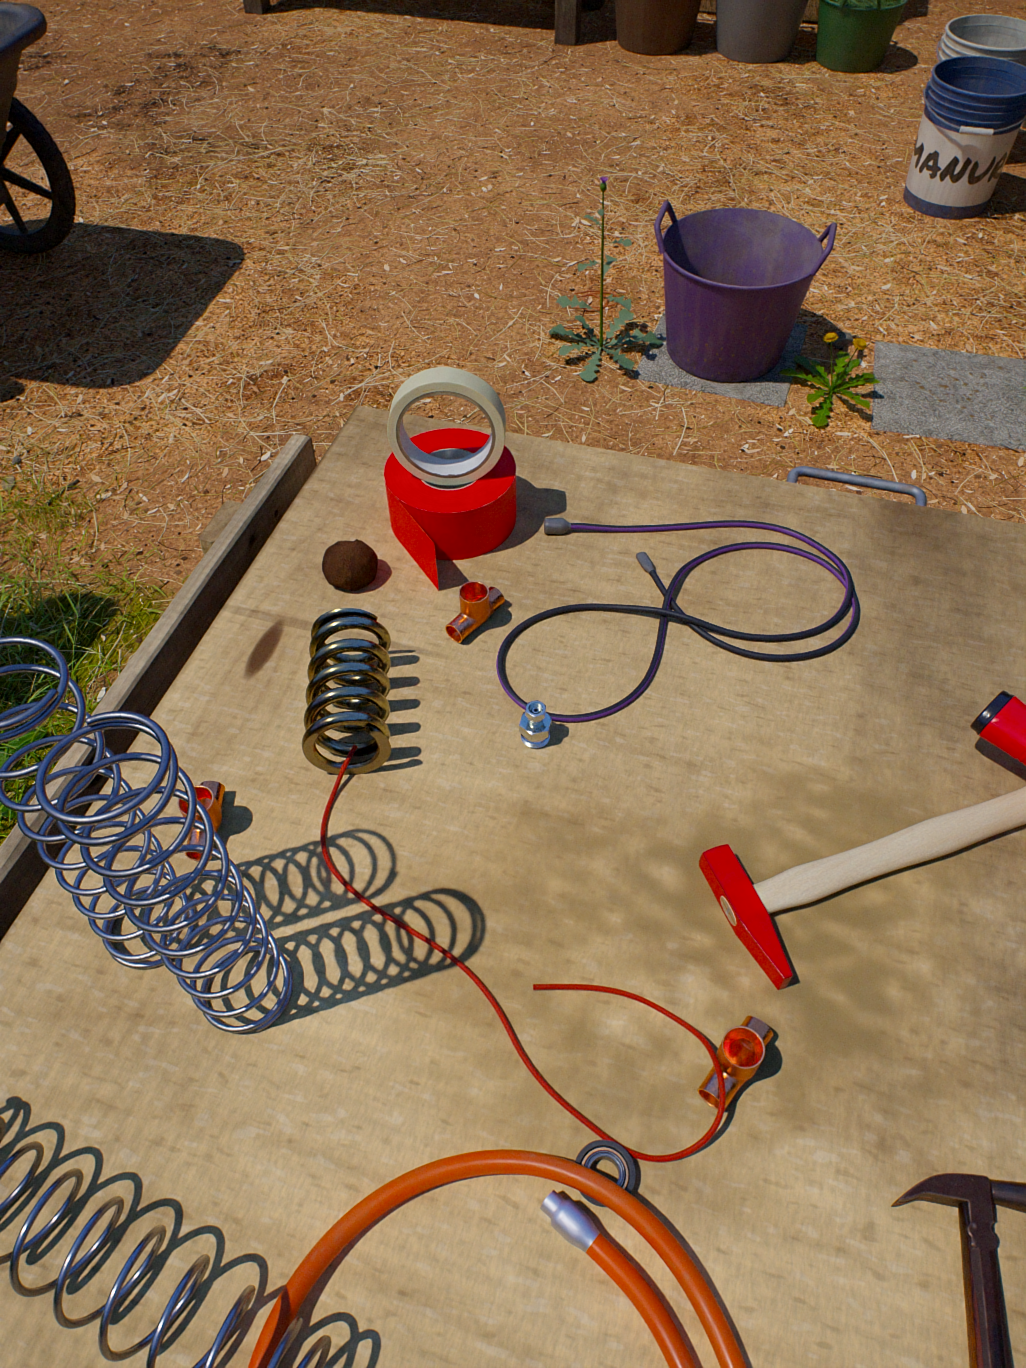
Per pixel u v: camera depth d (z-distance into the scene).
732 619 0.808
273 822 0.692
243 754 0.729
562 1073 0.583
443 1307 0.509
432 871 0.667
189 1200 0.542
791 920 0.641
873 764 0.717
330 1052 0.592
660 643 0.785
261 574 0.847
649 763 0.720
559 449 0.949
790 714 0.747
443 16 4.269
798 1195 0.540
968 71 3.008
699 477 0.921
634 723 0.743
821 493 0.905
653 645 0.792
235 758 0.727
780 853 0.673
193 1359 0.497
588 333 2.712
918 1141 0.557
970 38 3.246
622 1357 0.495
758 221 2.547
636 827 0.687
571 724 0.743
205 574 0.893
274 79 3.855
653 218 3.118
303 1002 0.611
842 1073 0.581
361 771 0.714
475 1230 0.531
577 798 0.702
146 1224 0.535
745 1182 0.545
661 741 0.732
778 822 0.688
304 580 0.842
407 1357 0.496
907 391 2.525
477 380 0.788
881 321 2.735
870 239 3.018
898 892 0.653
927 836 0.658
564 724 0.743
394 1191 0.532
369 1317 0.507
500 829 0.687
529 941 0.634
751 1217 0.534
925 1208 0.536
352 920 0.645
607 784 0.709
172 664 0.866
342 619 0.729
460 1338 0.501
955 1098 0.571
